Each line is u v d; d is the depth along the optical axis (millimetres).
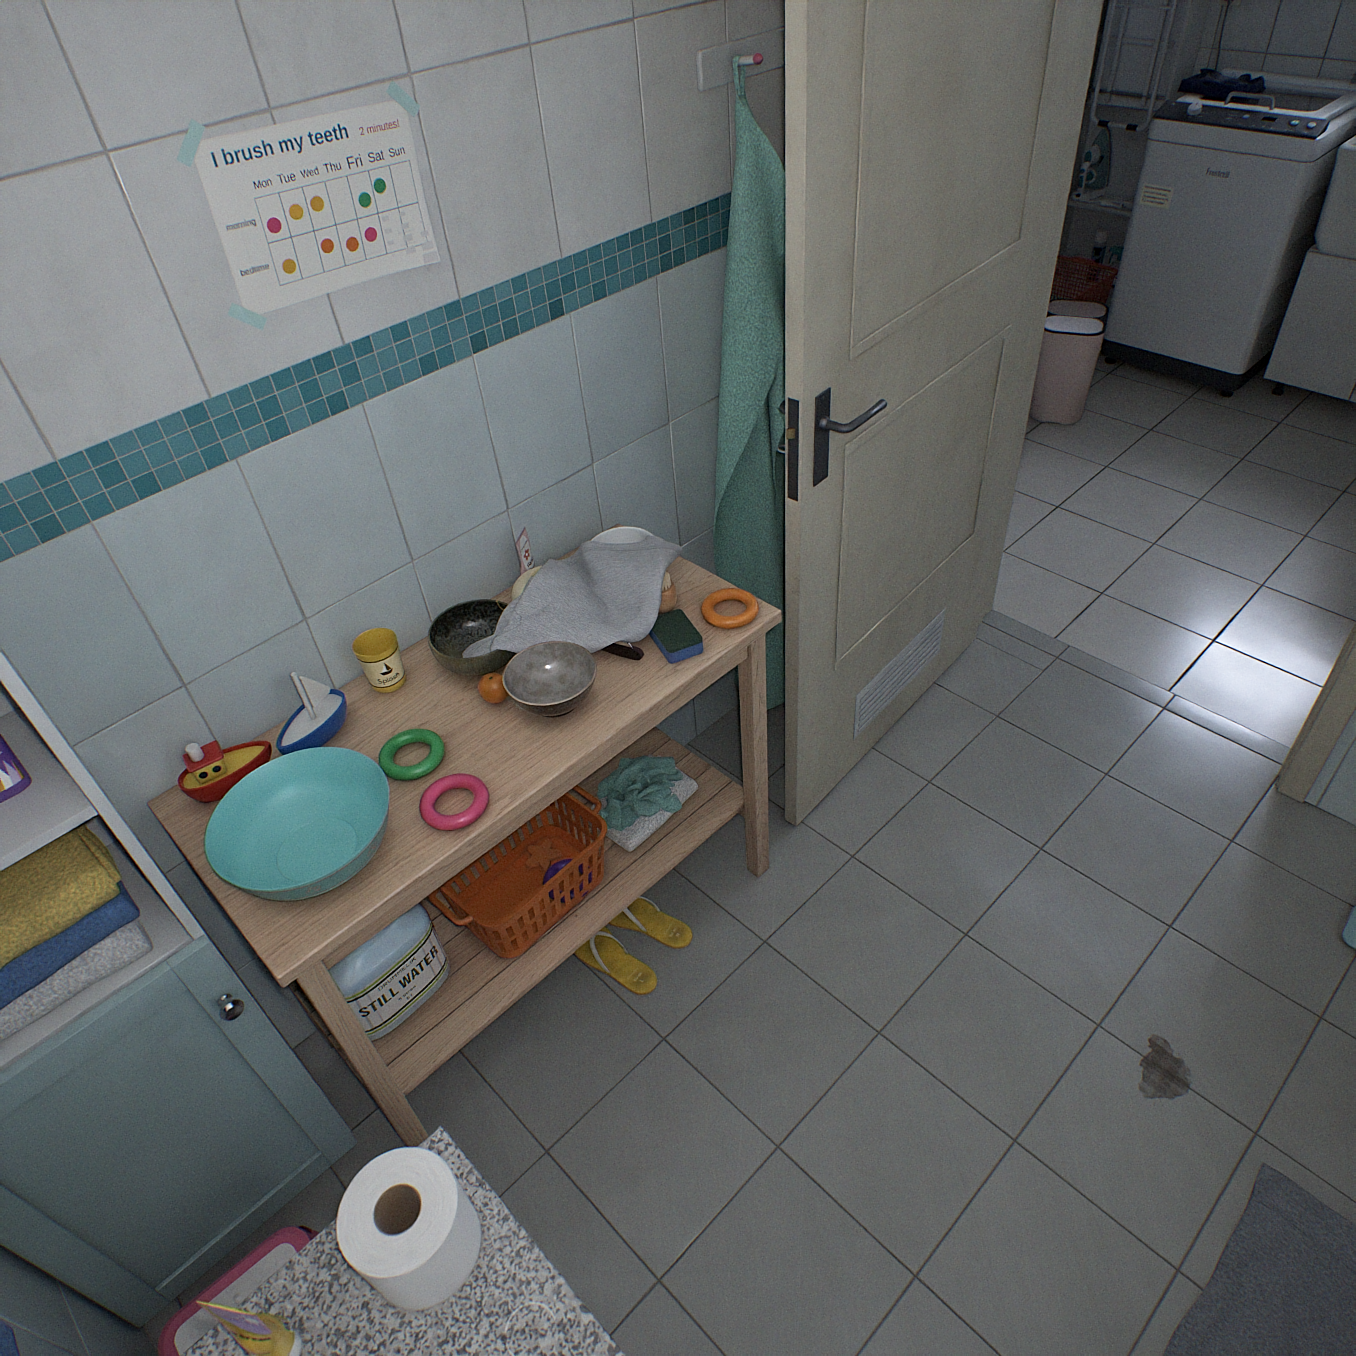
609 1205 1704
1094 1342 1501
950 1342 1516
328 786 1429
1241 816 2221
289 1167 1658
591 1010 1985
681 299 1798
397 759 1498
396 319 1413
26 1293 1271
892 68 1368
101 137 1065
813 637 1932
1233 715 2453
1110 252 4282
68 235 1083
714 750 2496
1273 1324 1494
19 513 1175
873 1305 1562
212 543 1368
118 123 1069
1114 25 3733
